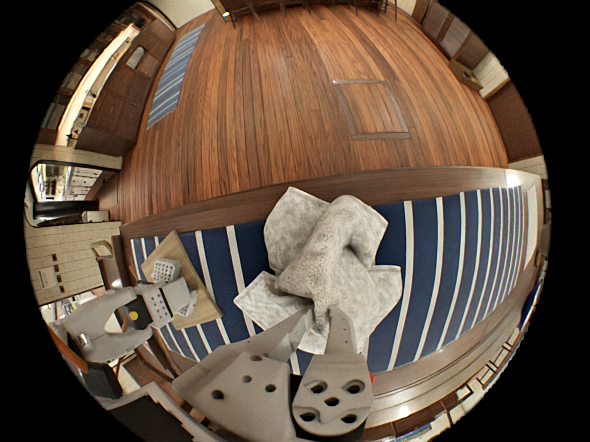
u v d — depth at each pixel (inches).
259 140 43.95
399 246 7.13
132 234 10.83
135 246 10.63
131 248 10.99
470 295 5.90
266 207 8.35
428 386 6.14
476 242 5.89
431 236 6.72
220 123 46.08
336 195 7.73
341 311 3.41
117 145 46.54
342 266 5.88
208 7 43.78
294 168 42.61
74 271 23.75
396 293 6.44
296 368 8.41
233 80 44.86
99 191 69.34
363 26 33.05
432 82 30.88
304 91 40.91
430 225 6.71
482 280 5.60
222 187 46.52
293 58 40.68
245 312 8.62
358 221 5.50
